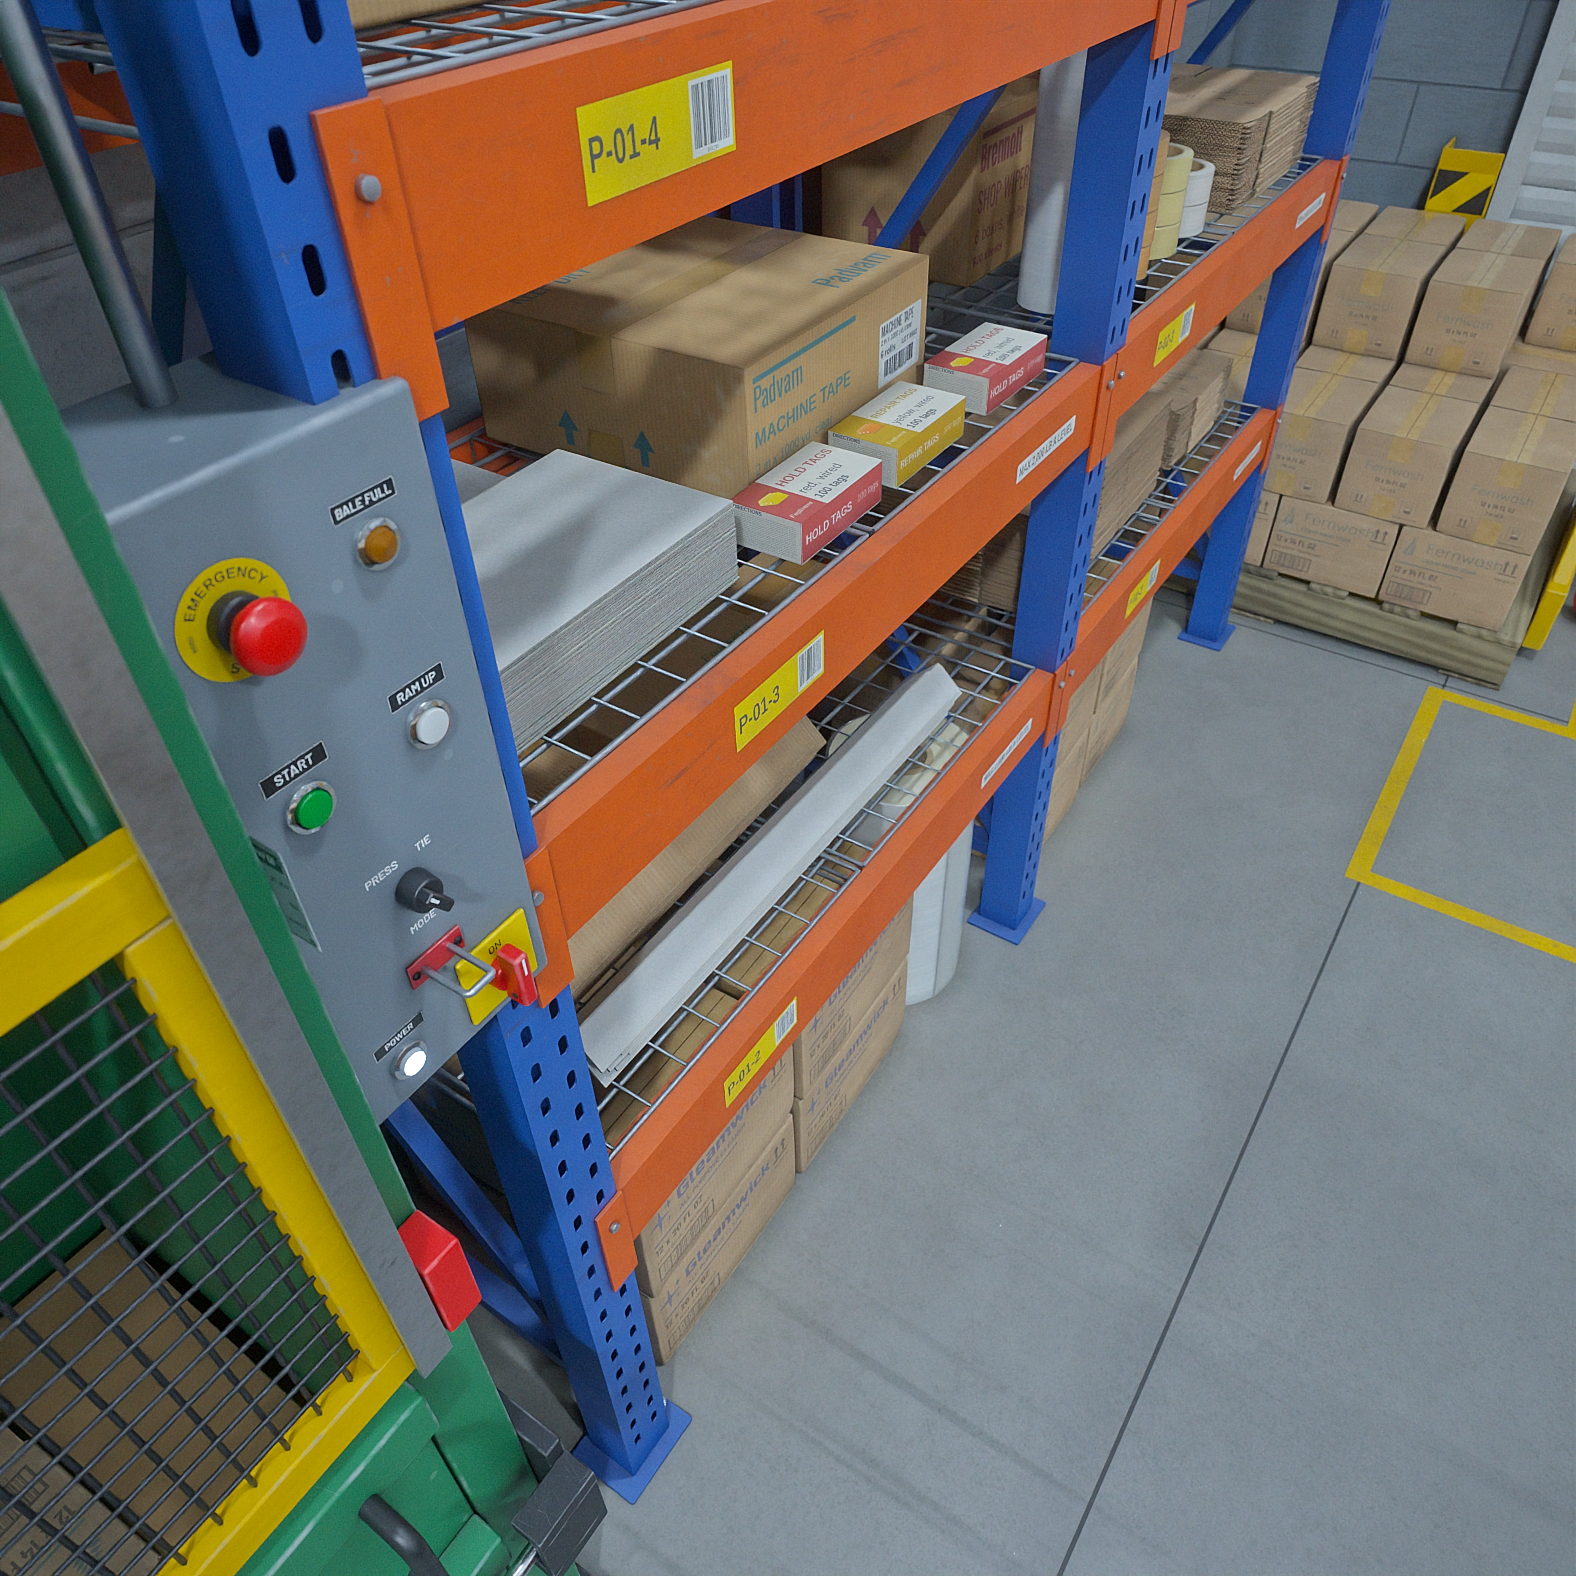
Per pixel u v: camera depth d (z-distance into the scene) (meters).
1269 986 2.187
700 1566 1.512
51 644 0.434
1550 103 3.025
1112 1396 1.655
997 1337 1.720
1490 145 3.187
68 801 0.517
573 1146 1.111
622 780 0.958
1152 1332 1.720
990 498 1.399
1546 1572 1.486
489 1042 0.972
